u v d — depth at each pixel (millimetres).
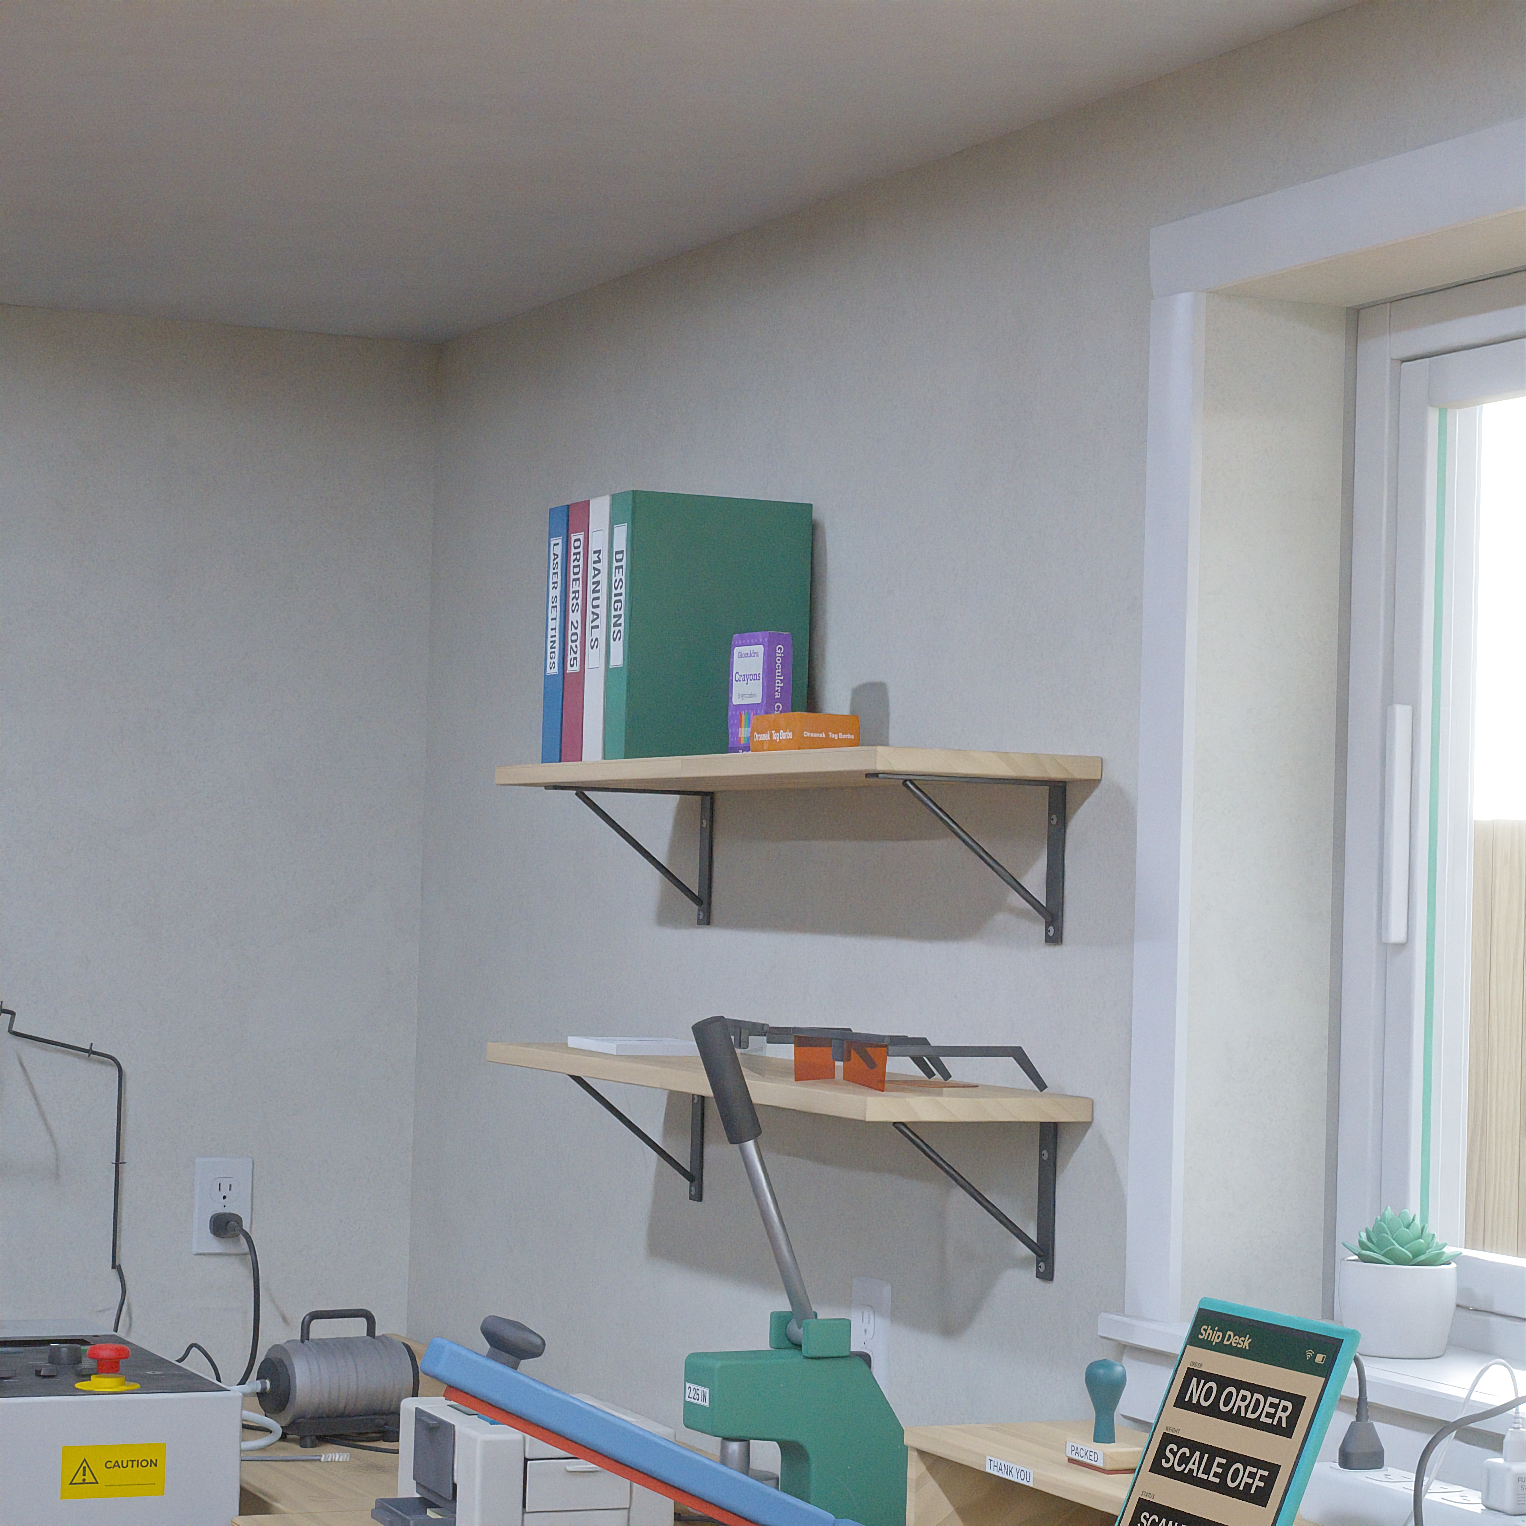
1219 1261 2836
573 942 4006
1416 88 2597
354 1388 4008
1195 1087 2830
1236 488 2855
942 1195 3189
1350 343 2899
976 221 3204
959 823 3188
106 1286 4308
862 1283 3311
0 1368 3706
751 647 3324
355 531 4448
